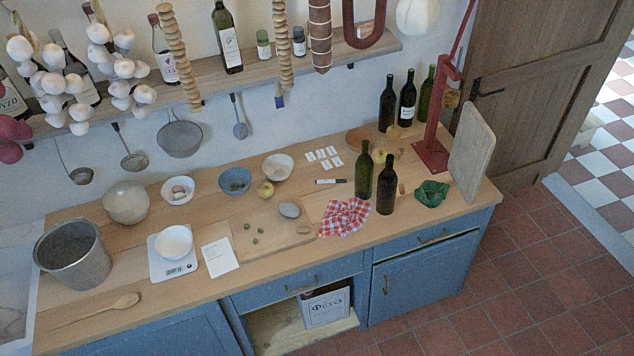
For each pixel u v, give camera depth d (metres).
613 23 2.037
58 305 1.516
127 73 1.019
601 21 2.024
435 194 1.707
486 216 1.862
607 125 3.263
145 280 1.567
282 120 1.895
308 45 1.550
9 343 1.452
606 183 2.887
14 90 1.301
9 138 1.034
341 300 2.084
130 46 1.015
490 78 1.973
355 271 1.797
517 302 2.359
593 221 2.689
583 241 2.596
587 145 3.110
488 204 1.750
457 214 1.719
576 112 2.525
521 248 2.586
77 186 1.765
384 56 1.844
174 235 1.647
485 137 1.482
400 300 2.114
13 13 0.905
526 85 2.142
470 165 1.631
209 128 1.791
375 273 1.830
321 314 2.124
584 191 2.851
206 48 1.545
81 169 1.710
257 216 1.706
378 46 1.554
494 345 2.210
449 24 1.845
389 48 1.545
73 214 1.791
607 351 2.164
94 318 1.477
